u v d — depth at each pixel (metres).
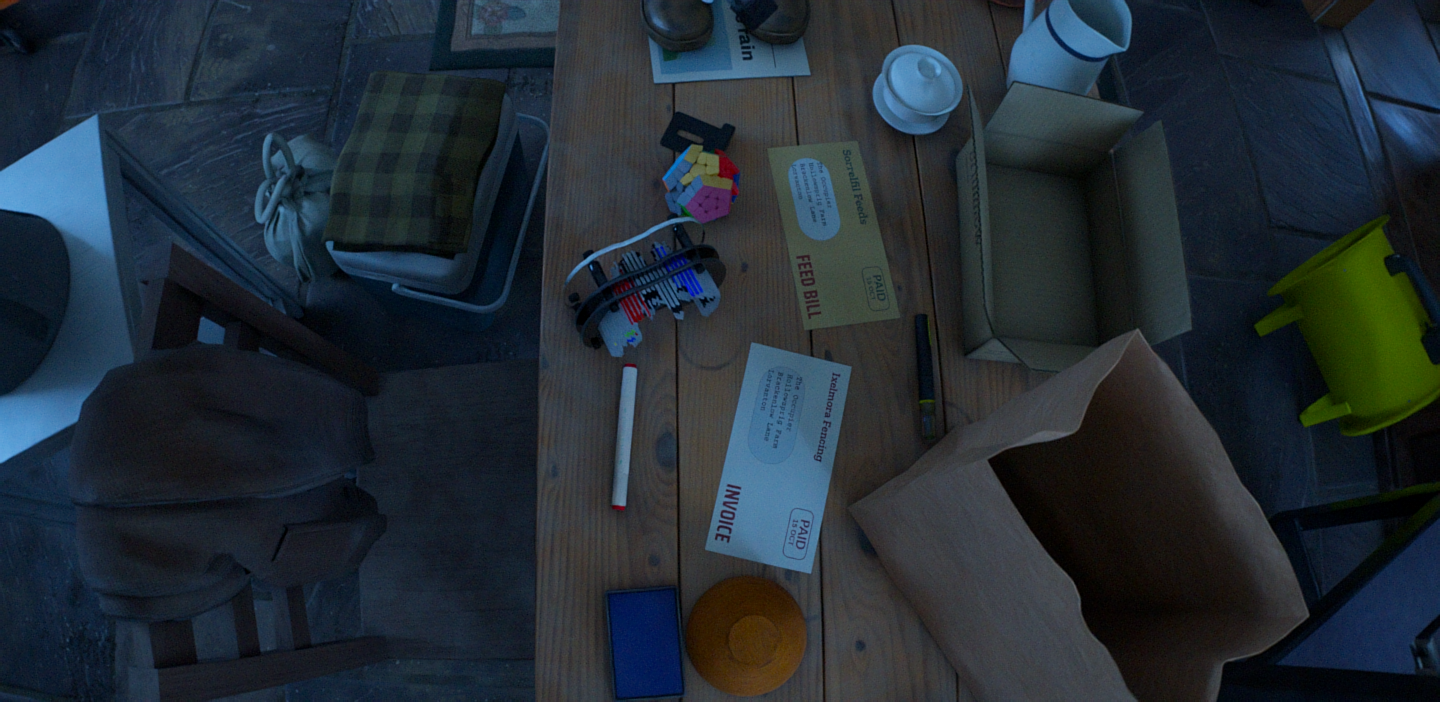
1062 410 0.526
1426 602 0.905
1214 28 1.977
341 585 1.469
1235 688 0.863
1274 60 1.977
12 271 0.704
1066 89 0.861
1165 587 0.622
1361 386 1.428
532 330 1.619
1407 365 1.339
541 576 0.781
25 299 0.723
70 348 0.771
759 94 0.930
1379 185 1.900
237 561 0.632
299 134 1.702
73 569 1.425
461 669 1.447
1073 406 0.512
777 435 0.828
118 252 0.814
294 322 0.870
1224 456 0.484
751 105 0.925
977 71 0.962
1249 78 1.942
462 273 1.319
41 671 1.359
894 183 0.911
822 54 0.951
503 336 1.613
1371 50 2.053
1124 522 0.638
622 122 0.909
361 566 1.048
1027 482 0.747
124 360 0.773
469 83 1.314
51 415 0.751
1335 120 1.944
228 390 0.618
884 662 0.778
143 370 0.563
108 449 0.529
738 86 0.931
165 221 1.069
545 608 0.773
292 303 1.520
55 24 1.759
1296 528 1.406
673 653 0.759
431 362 1.590
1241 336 1.723
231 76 1.734
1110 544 0.679
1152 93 1.885
